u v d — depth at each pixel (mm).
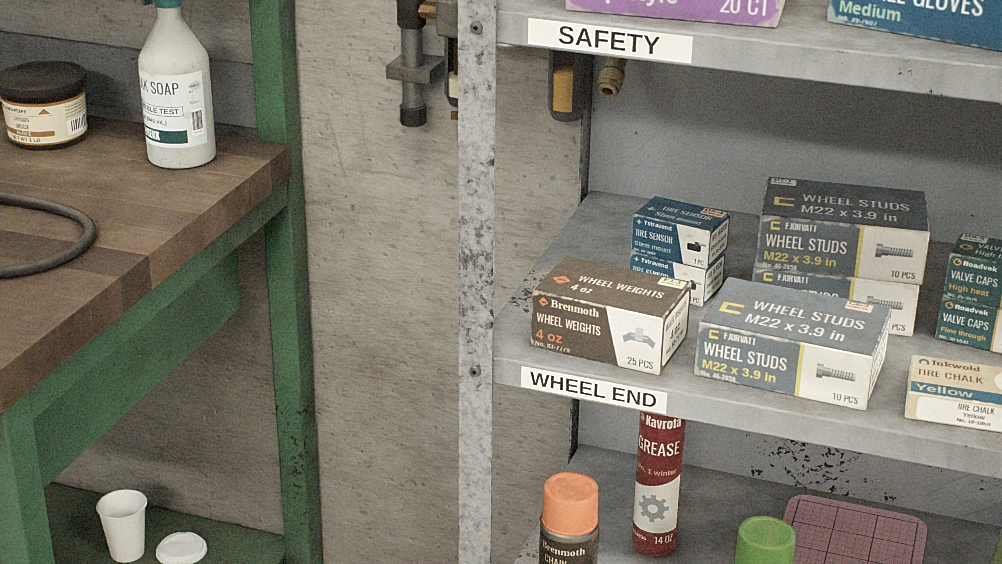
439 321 2073
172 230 1725
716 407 1451
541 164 1916
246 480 2321
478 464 1568
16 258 1656
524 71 1869
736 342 1450
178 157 1876
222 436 2299
